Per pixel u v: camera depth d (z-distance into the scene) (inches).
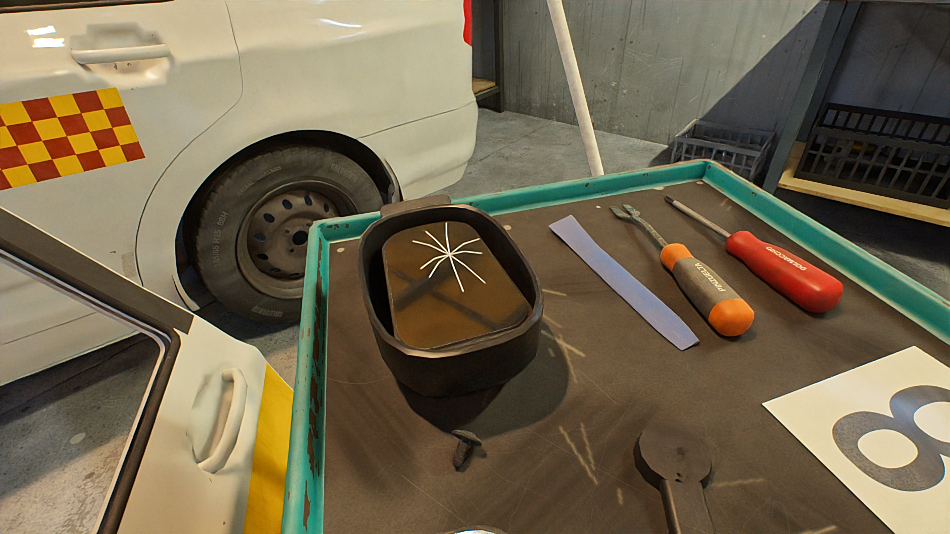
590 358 13.35
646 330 14.14
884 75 77.80
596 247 17.41
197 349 26.88
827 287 13.77
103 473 47.35
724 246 17.49
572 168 100.32
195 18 40.95
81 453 49.36
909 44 74.10
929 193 69.50
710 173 21.58
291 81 47.77
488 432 11.56
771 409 11.64
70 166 38.39
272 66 45.99
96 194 40.52
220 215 49.95
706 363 12.99
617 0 99.45
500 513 9.95
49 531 42.88
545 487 10.36
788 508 9.75
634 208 20.10
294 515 9.30
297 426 10.99
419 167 66.14
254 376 29.52
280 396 31.85
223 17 42.26
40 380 58.07
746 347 13.40
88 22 36.60
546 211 20.26
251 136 46.76
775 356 13.08
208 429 25.63
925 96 75.82
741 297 15.14
